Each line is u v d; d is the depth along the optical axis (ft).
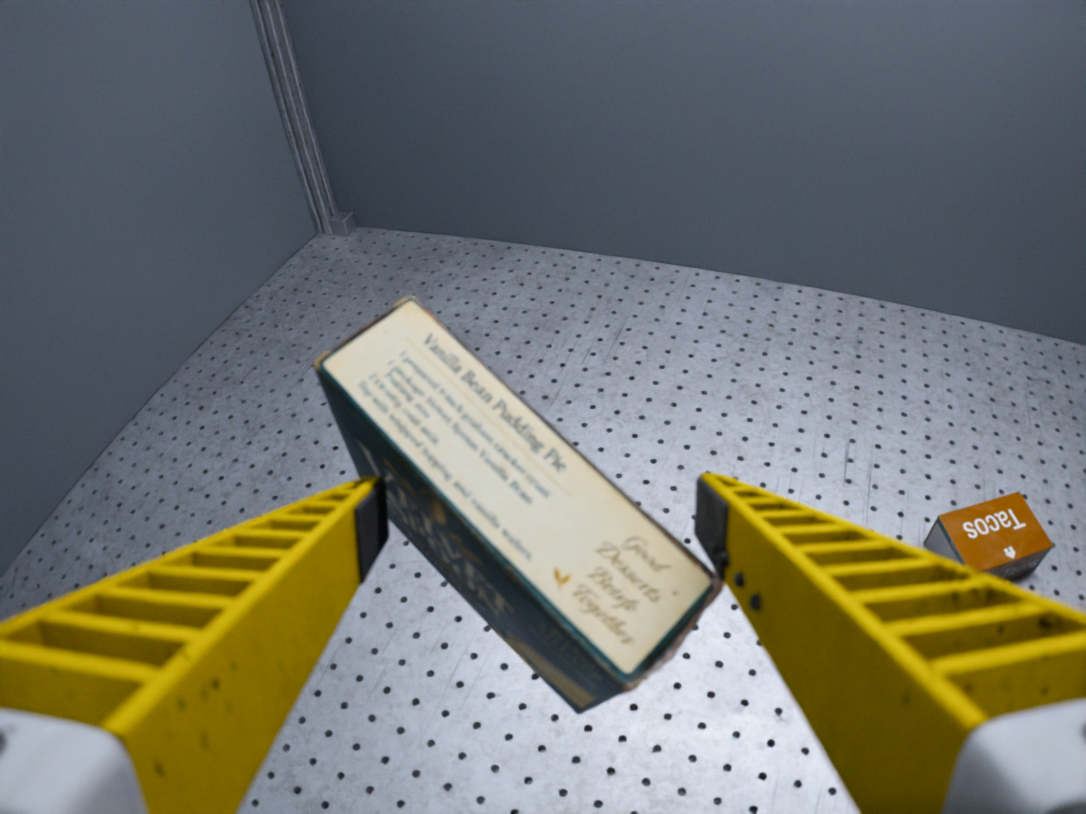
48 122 1.765
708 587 0.495
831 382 2.211
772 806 1.295
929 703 0.201
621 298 2.628
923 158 2.054
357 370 0.549
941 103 1.900
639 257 2.801
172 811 0.193
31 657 0.211
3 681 0.210
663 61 2.190
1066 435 1.917
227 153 2.581
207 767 0.224
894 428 2.031
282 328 2.707
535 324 2.559
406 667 1.627
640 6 2.078
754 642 1.591
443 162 2.820
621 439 2.113
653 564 0.498
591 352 2.417
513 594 0.504
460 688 1.578
